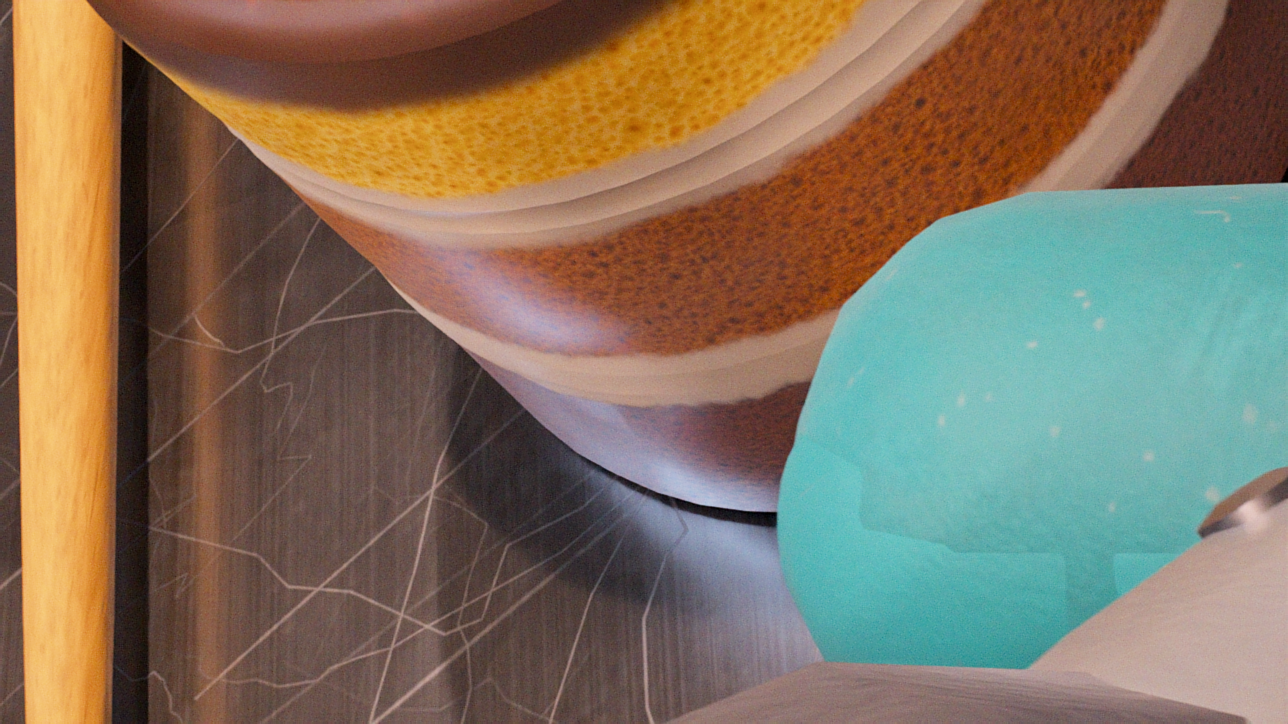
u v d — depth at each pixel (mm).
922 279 122
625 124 259
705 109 259
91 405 343
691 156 262
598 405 299
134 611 341
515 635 317
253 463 343
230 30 260
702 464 302
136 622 340
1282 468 59
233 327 353
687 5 250
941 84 266
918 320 121
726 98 258
